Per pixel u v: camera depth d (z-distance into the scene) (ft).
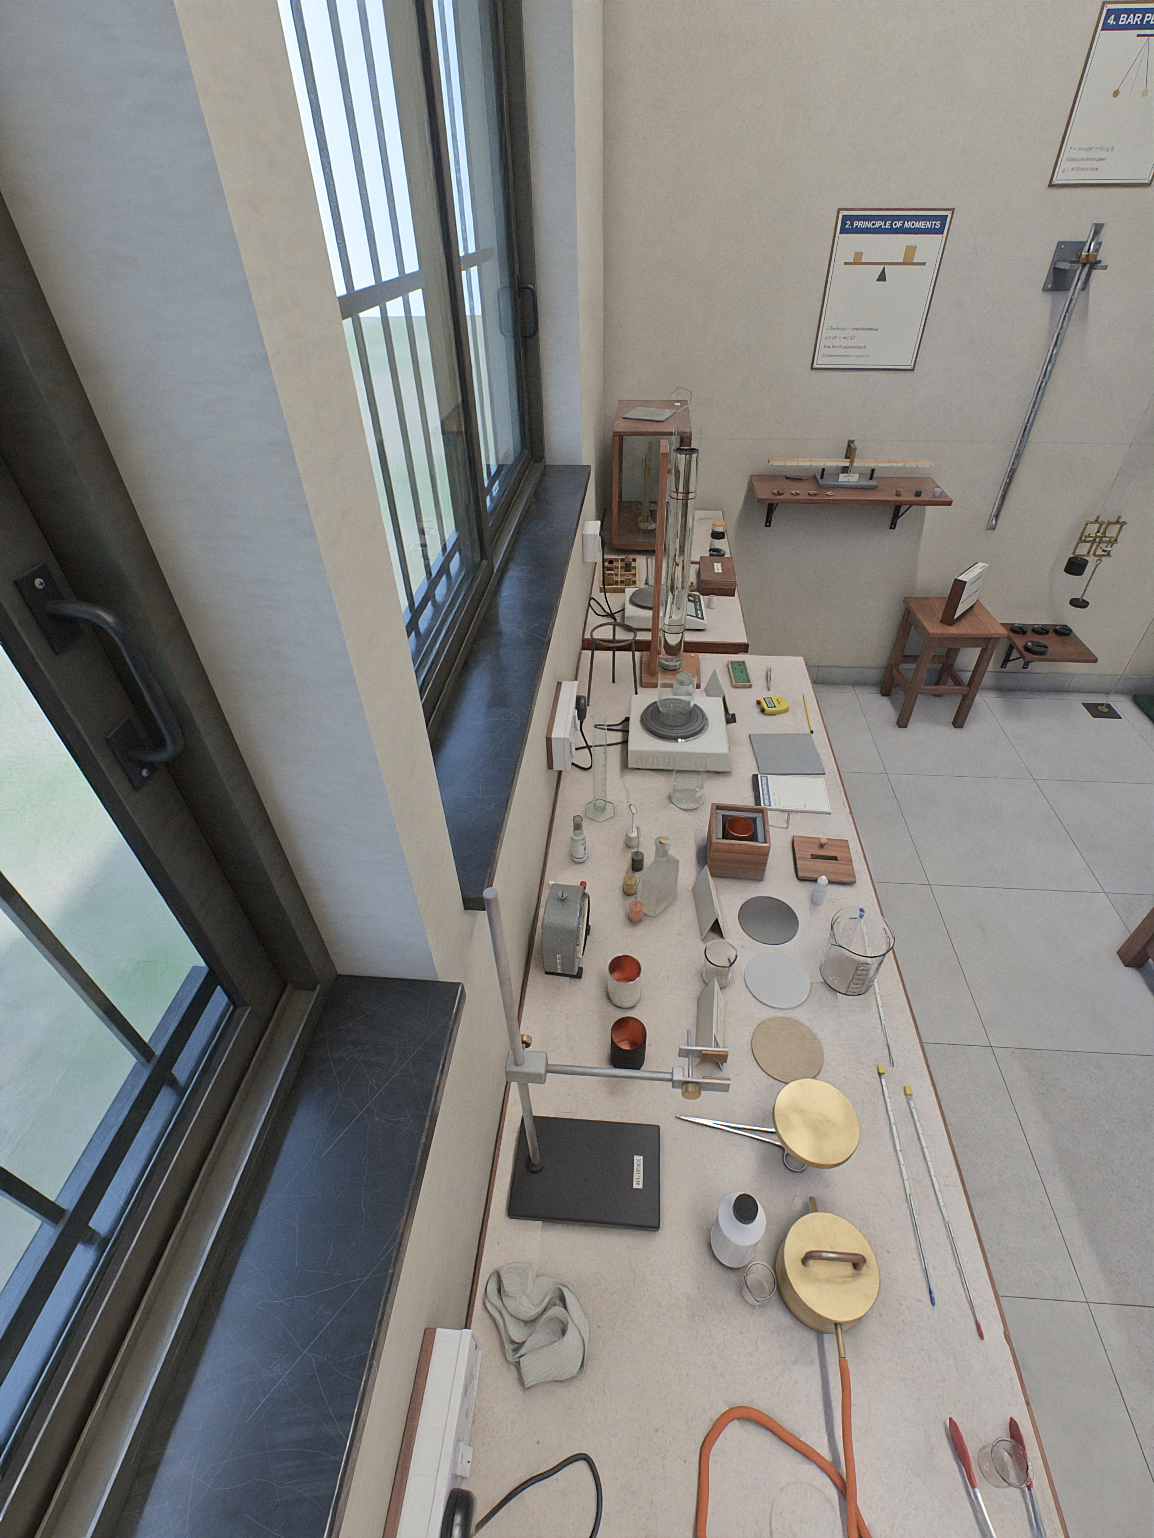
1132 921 7.464
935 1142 3.169
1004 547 9.501
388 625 1.611
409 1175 1.722
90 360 1.079
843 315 7.923
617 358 8.414
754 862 4.287
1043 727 10.156
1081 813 8.760
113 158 0.912
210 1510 1.274
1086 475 8.816
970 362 8.128
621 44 6.648
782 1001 3.726
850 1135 2.880
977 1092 6.090
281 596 1.326
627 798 5.008
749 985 3.804
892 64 6.578
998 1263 5.107
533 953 4.005
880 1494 2.301
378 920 1.981
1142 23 6.235
